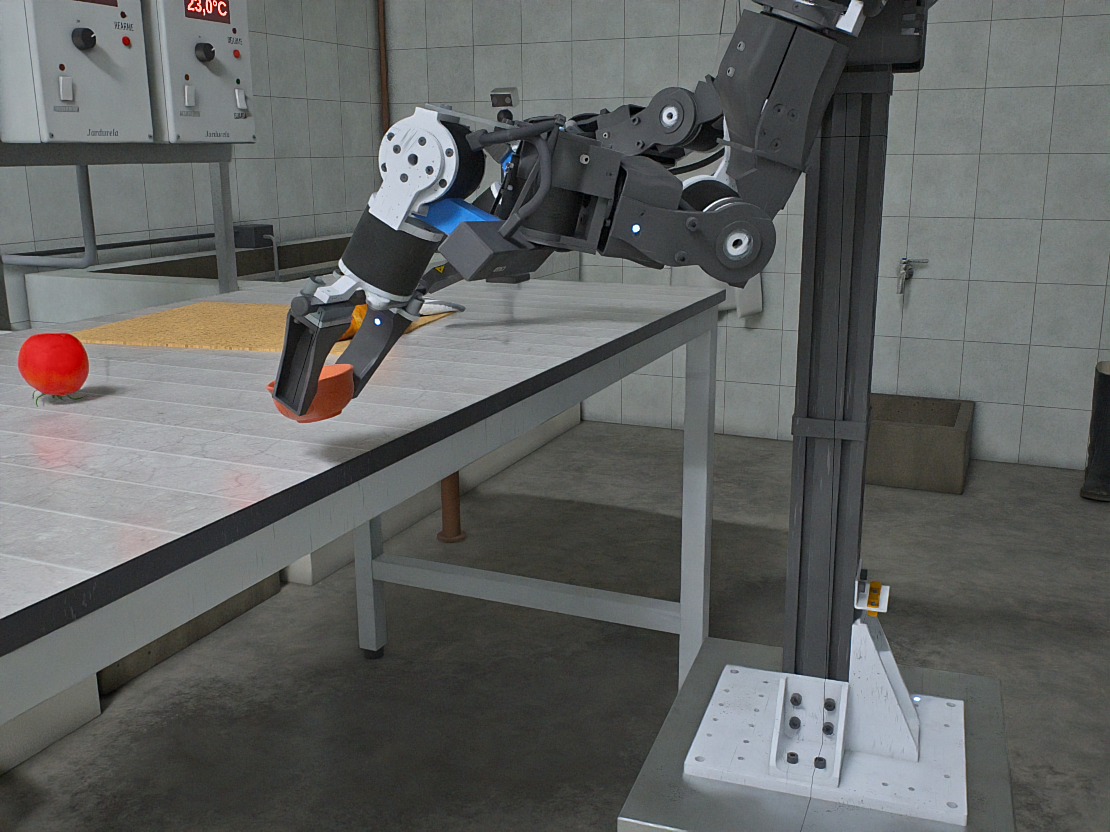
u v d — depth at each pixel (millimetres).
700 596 1863
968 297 3472
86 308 2664
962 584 2557
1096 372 3242
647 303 1609
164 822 1670
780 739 967
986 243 3414
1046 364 3422
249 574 726
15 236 2703
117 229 3004
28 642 553
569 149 715
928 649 2228
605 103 3816
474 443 1014
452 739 1900
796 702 975
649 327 1429
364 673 2141
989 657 2191
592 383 1282
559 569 2664
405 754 1854
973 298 3466
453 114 707
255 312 1523
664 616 1900
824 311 897
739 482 3348
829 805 914
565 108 3880
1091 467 3237
